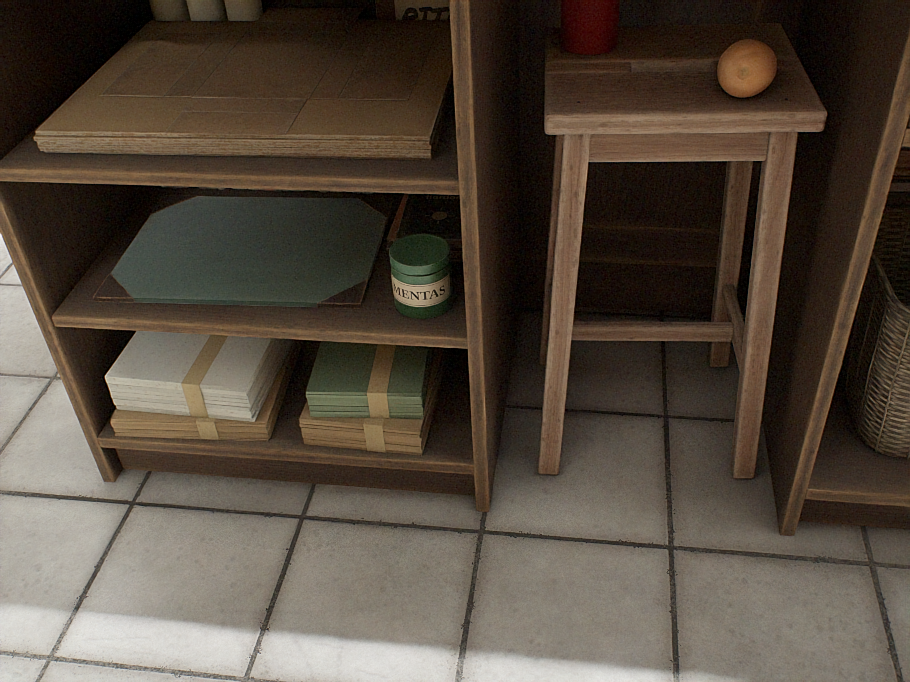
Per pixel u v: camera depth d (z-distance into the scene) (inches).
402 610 52.19
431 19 56.87
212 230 58.42
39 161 47.20
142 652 50.93
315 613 52.32
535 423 63.24
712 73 47.17
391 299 52.35
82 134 46.90
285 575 54.46
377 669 49.41
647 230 67.77
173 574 54.92
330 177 44.41
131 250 57.08
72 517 58.76
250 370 56.17
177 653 50.77
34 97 50.08
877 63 40.27
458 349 63.33
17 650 51.42
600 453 60.78
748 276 68.97
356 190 44.57
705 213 66.32
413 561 54.78
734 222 58.48
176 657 50.58
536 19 59.33
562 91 46.40
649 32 51.80
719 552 54.19
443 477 57.79
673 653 49.28
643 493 57.95
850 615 50.52
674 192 65.64
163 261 55.94
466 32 38.69
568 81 47.29
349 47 53.59
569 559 54.33
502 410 62.59
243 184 45.29
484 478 55.51
